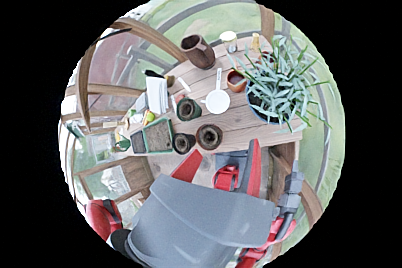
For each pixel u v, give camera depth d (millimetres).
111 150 1220
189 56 287
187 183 55
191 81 446
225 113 395
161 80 370
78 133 523
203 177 1463
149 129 608
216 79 385
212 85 400
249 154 64
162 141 554
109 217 79
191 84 451
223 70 361
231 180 563
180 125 518
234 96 364
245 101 347
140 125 750
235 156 996
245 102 347
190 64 431
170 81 482
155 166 2109
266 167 988
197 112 381
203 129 359
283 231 79
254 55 276
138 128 779
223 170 738
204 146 375
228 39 229
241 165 988
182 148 429
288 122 107
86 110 278
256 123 340
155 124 587
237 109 368
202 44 232
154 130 582
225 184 538
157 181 77
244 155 920
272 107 119
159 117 597
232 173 680
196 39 248
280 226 103
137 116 628
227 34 224
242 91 344
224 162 1081
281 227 96
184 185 55
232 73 311
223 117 402
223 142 419
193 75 435
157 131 567
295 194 146
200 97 439
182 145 457
